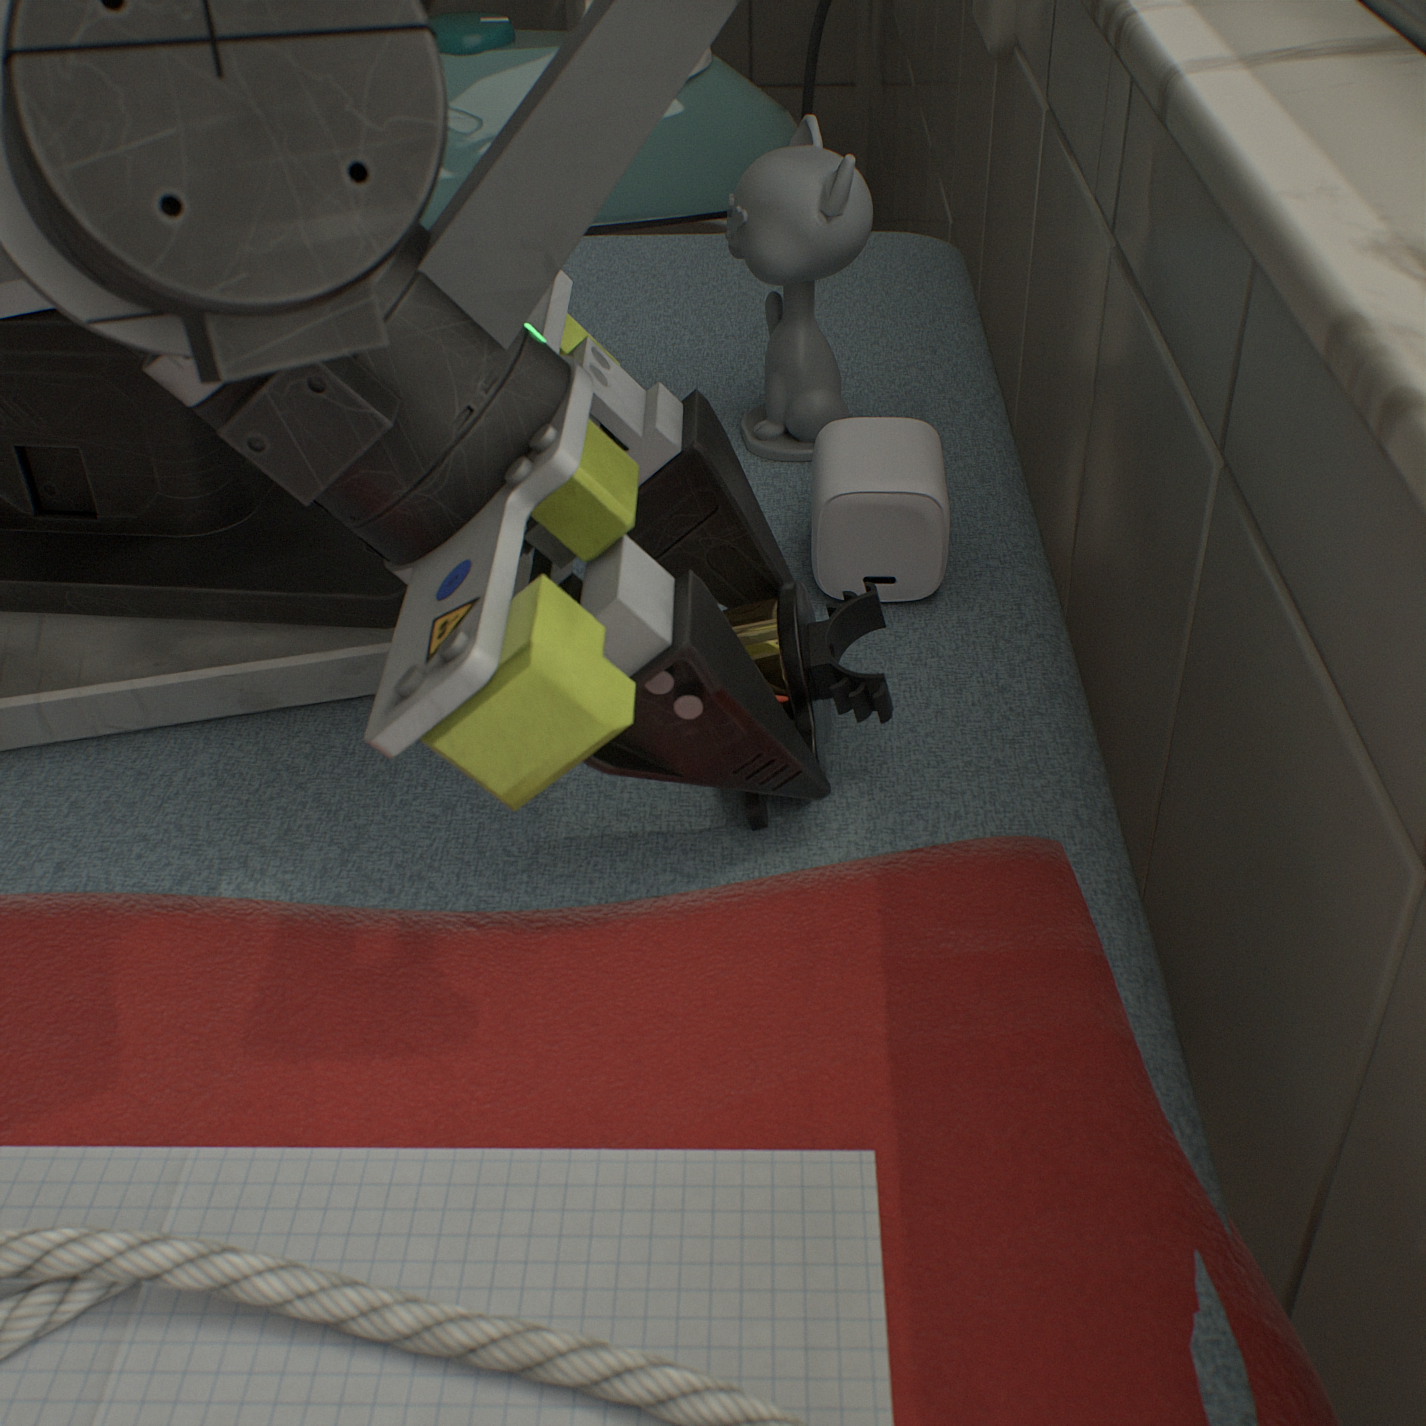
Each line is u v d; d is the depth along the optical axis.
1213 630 0.404
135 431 0.395
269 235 0.217
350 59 0.218
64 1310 0.251
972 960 0.314
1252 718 0.372
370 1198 0.273
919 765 0.366
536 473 0.296
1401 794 0.284
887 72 1.493
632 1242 0.265
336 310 0.227
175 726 0.385
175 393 0.300
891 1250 0.263
